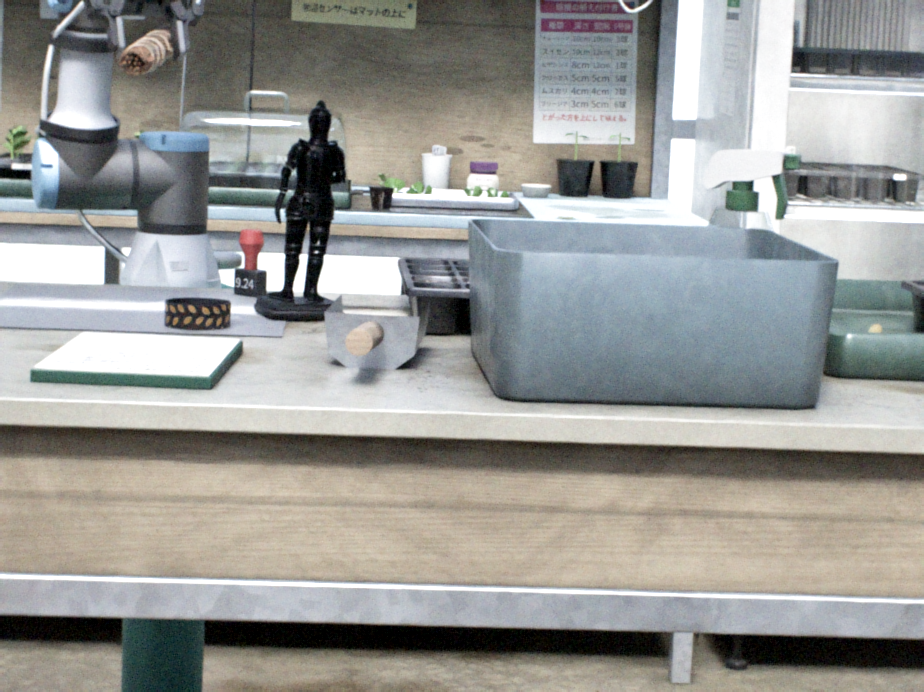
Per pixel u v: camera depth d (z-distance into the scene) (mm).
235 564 1786
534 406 1787
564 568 1802
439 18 4102
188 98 4100
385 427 1747
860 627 1815
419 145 4137
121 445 1766
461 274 2313
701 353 1805
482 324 1919
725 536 1805
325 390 1821
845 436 1769
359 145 4131
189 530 1780
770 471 1799
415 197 3662
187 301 2177
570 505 1794
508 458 1785
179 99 4099
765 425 1764
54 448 1763
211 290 2457
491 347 1837
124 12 2578
